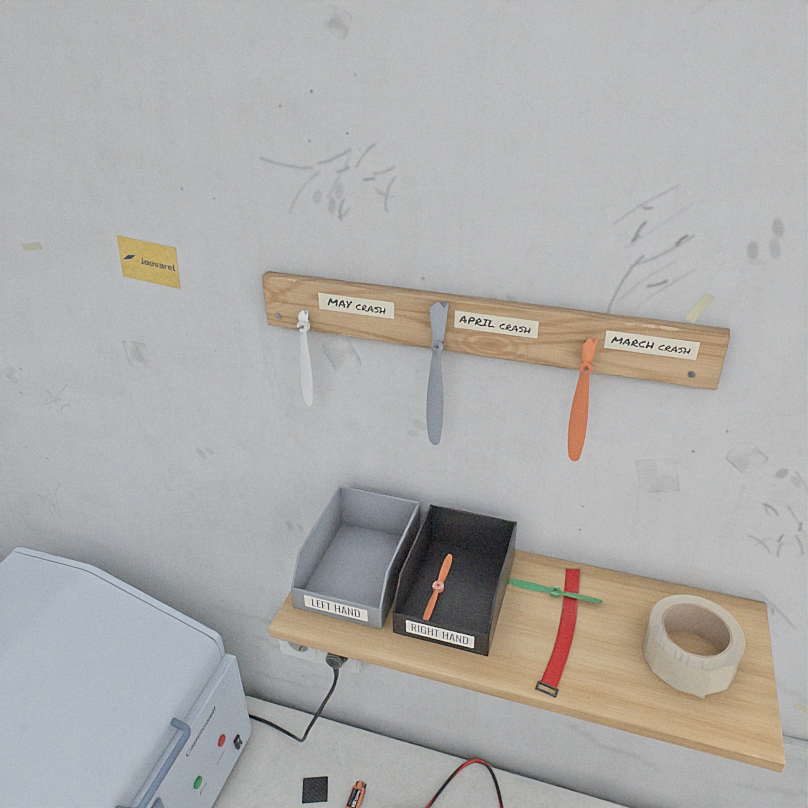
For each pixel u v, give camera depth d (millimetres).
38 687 1065
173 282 989
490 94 740
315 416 1039
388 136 794
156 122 871
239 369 1036
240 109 830
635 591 985
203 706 1172
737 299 772
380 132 795
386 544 1058
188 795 1165
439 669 883
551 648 908
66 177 953
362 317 906
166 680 1139
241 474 1150
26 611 1152
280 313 940
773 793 1162
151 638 1179
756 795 1177
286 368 1009
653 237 765
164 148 886
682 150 713
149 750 1067
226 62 806
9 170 975
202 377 1066
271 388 1036
